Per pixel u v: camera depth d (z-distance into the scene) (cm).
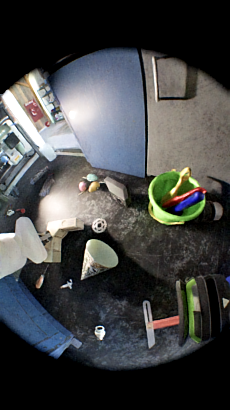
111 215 48.0
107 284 35.4
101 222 46.9
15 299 24.1
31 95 228.8
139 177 54.6
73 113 33.8
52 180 67.0
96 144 46.5
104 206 50.8
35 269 42.5
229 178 27.6
